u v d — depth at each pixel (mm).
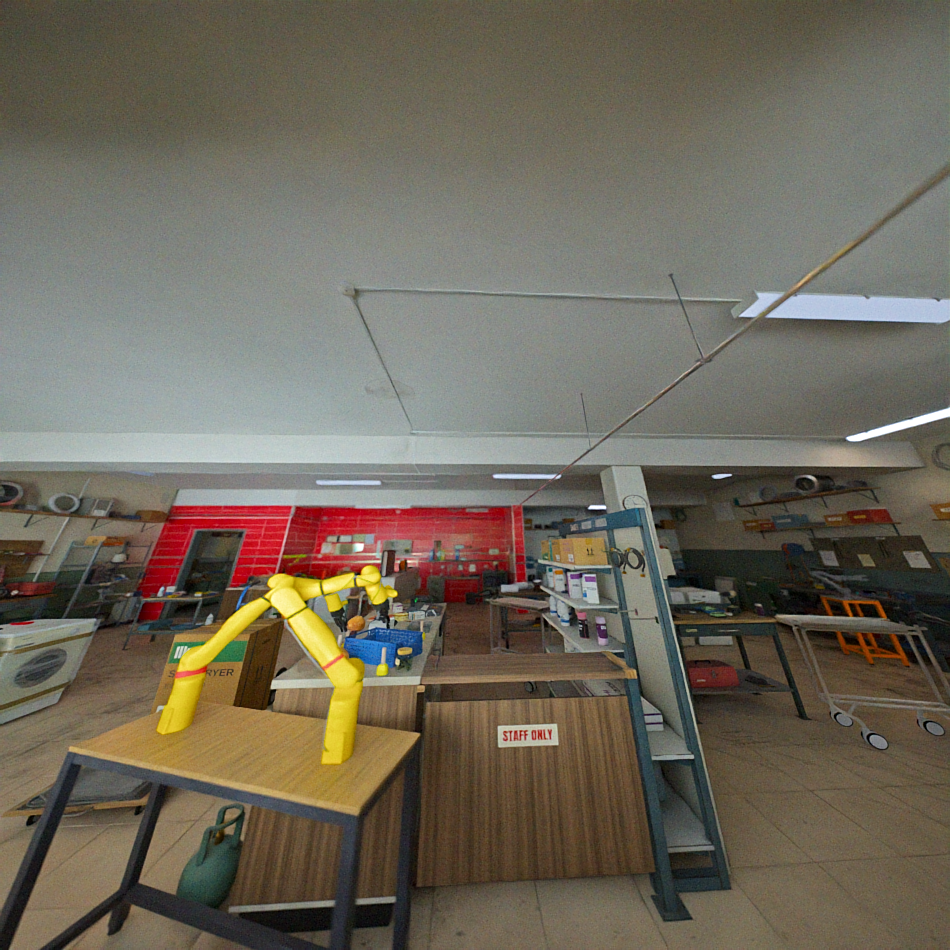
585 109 973
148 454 3574
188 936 1122
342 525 8468
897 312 1741
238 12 792
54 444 3569
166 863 1383
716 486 7269
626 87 926
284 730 1195
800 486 5396
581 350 2173
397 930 952
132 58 865
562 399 2898
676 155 1089
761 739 2234
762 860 1378
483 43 844
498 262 1495
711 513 7545
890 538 4340
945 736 2254
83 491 5412
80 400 2854
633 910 1193
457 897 1241
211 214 1271
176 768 992
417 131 1021
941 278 1602
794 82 919
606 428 3623
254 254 1446
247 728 1210
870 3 785
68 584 5239
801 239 1392
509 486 7099
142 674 3462
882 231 1359
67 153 1072
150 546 6112
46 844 1015
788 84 923
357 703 1106
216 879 1214
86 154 1075
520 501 7484
